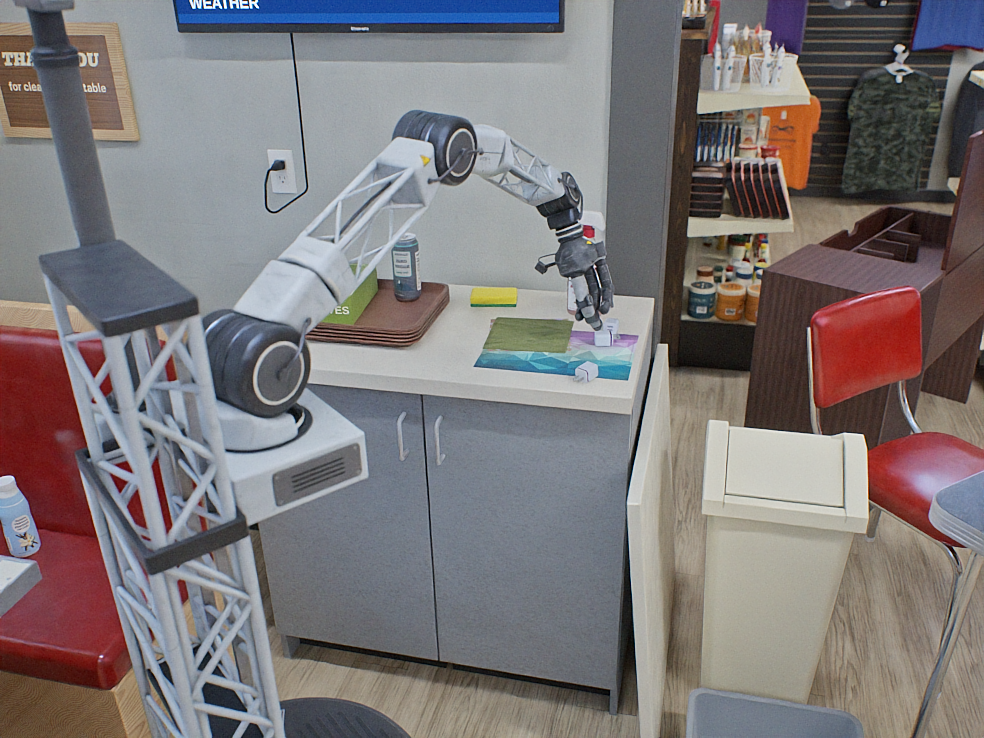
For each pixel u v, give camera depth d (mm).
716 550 2012
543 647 2116
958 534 1646
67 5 1087
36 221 2584
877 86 5715
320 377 1893
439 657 2326
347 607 2215
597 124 2077
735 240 4368
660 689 2141
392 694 2260
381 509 2050
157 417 1350
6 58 2350
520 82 2078
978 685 2247
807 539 1937
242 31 2114
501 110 2117
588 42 2003
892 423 2813
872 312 2353
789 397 2911
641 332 2023
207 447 1258
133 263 1145
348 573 2164
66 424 2015
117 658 1798
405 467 1981
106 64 2288
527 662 2150
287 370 1227
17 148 2491
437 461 1900
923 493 2173
